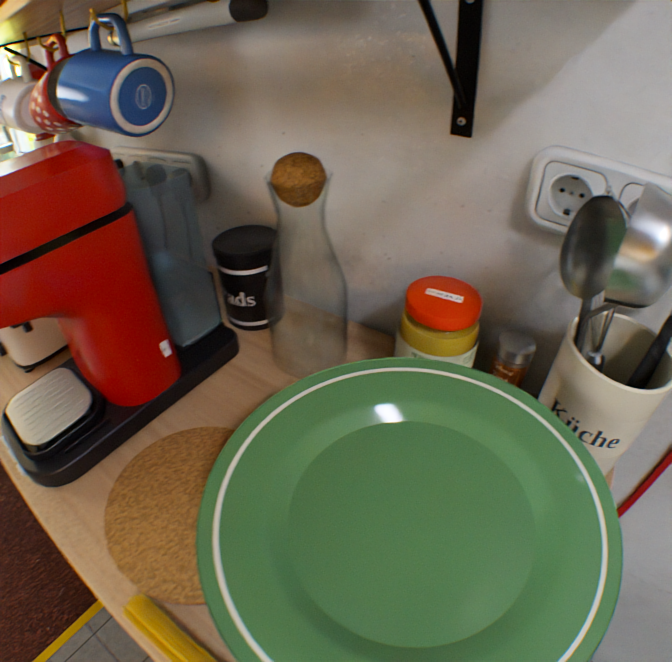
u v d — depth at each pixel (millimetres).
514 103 320
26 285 278
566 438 257
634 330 324
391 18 336
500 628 174
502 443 269
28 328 340
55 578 992
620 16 226
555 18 257
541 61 285
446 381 309
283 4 385
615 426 282
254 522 226
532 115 316
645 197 192
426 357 385
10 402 397
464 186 394
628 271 201
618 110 269
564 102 293
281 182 368
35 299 288
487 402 292
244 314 548
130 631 263
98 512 349
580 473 235
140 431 431
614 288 214
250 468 255
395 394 305
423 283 404
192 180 617
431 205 428
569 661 146
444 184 406
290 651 166
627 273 202
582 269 281
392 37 347
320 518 239
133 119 329
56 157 285
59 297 304
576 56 266
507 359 394
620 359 346
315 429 283
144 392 417
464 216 412
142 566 301
